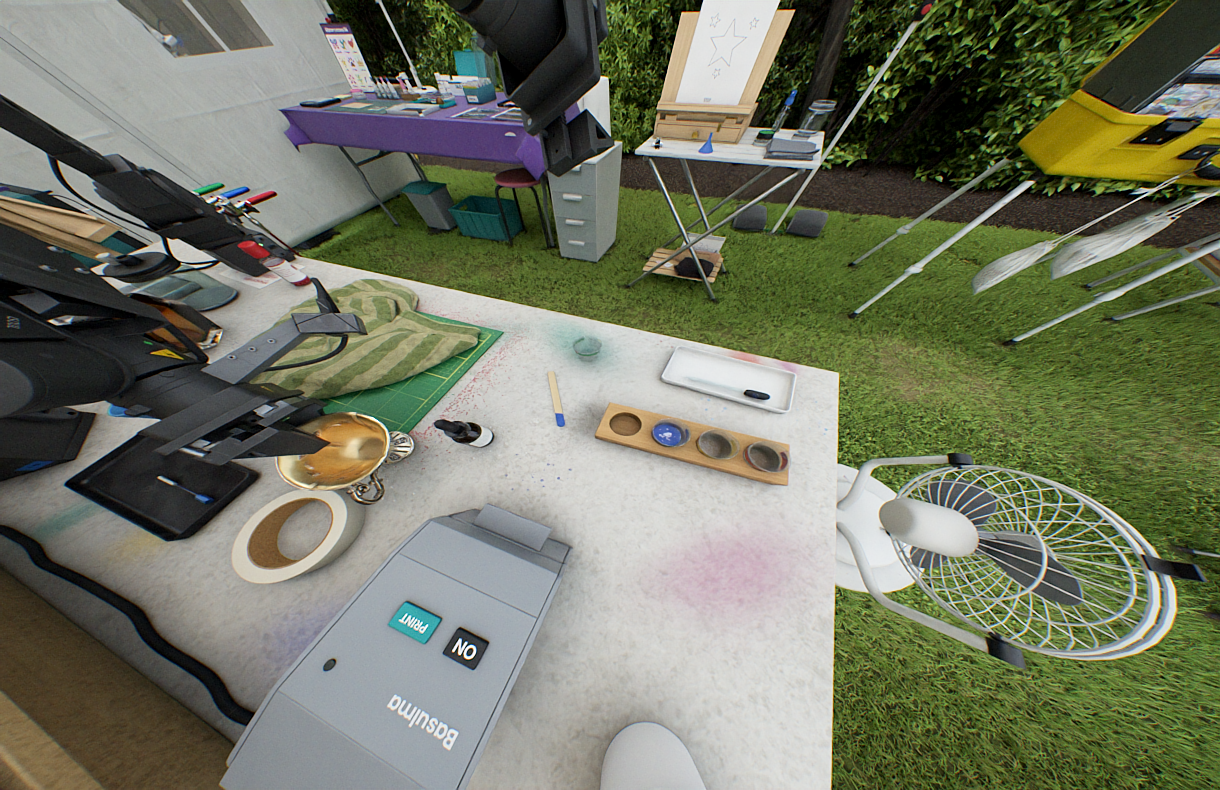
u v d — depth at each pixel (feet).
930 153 7.732
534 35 0.517
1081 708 2.147
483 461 1.026
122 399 0.584
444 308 1.525
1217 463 3.152
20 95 3.192
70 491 1.003
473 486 0.976
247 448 0.658
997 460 3.236
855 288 5.055
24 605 0.783
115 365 0.537
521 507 0.932
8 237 0.516
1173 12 2.250
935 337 4.311
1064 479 3.098
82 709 0.620
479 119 3.874
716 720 0.654
